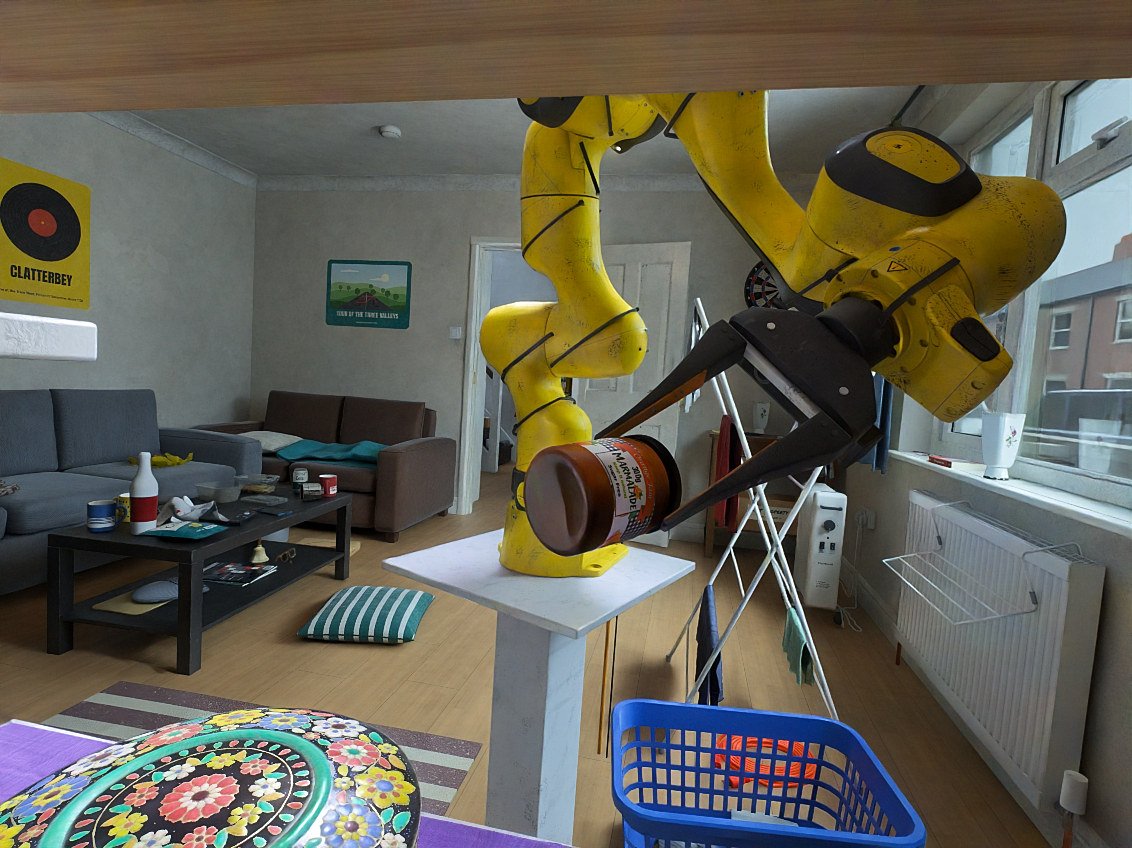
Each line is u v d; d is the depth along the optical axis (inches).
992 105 87.18
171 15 6.44
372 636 85.58
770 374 15.95
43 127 120.62
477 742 65.66
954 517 73.47
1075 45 5.92
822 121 116.70
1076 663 51.61
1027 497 61.75
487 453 247.33
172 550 74.64
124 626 76.49
